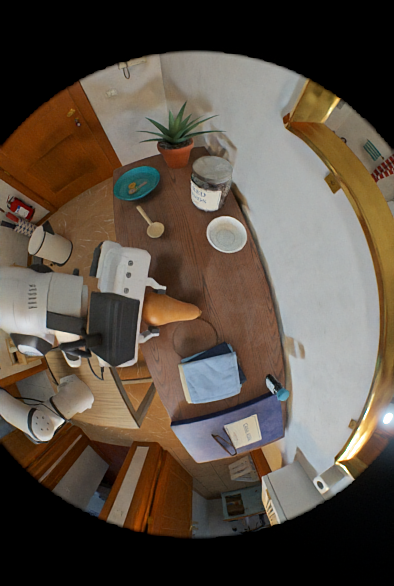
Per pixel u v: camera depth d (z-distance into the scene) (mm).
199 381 307
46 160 471
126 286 216
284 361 353
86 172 944
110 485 837
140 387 1099
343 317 143
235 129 194
